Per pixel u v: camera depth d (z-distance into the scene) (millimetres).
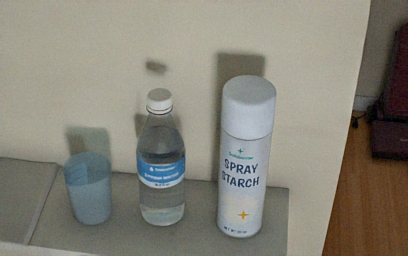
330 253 2570
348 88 869
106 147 984
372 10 2969
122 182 993
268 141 817
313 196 997
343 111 894
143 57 877
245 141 801
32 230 904
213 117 926
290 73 866
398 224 2694
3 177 987
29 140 994
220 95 901
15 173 995
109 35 861
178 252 888
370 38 3062
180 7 824
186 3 819
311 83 872
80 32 863
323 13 805
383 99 3139
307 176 974
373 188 2867
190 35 848
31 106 951
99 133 968
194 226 926
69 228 915
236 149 812
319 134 923
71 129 970
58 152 1002
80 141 982
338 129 913
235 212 879
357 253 2569
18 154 1015
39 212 932
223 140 823
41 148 1001
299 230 1047
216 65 872
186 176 1001
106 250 886
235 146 810
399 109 3034
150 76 895
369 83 3220
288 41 836
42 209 942
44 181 982
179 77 890
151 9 830
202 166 985
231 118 789
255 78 808
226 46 852
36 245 887
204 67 876
